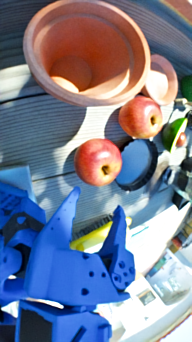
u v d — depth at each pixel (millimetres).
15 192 157
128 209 323
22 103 138
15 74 115
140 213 360
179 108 251
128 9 61
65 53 116
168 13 61
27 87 131
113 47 94
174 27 74
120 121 180
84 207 258
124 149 212
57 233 72
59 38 79
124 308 2707
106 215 297
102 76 131
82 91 152
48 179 202
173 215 2839
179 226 3791
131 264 69
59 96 75
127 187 275
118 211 132
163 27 83
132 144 236
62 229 77
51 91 71
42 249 56
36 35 53
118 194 281
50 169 195
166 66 171
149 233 2609
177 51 142
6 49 89
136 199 318
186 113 270
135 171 270
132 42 78
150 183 313
